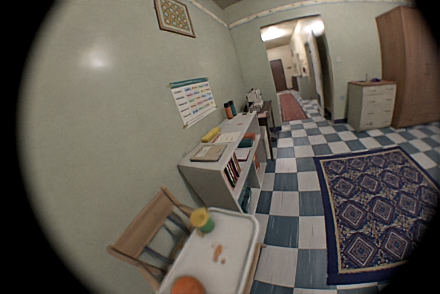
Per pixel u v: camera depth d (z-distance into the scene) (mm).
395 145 781
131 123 467
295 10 1331
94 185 255
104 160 320
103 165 312
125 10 341
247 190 1062
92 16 195
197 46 1009
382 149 883
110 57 342
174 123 734
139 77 509
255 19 1650
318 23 1534
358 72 1346
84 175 227
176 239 534
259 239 732
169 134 688
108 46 319
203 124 1020
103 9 228
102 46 291
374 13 696
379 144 978
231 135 878
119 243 187
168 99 701
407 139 687
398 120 882
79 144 230
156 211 376
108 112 359
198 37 1026
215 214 405
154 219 353
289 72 6486
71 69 184
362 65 1256
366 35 980
